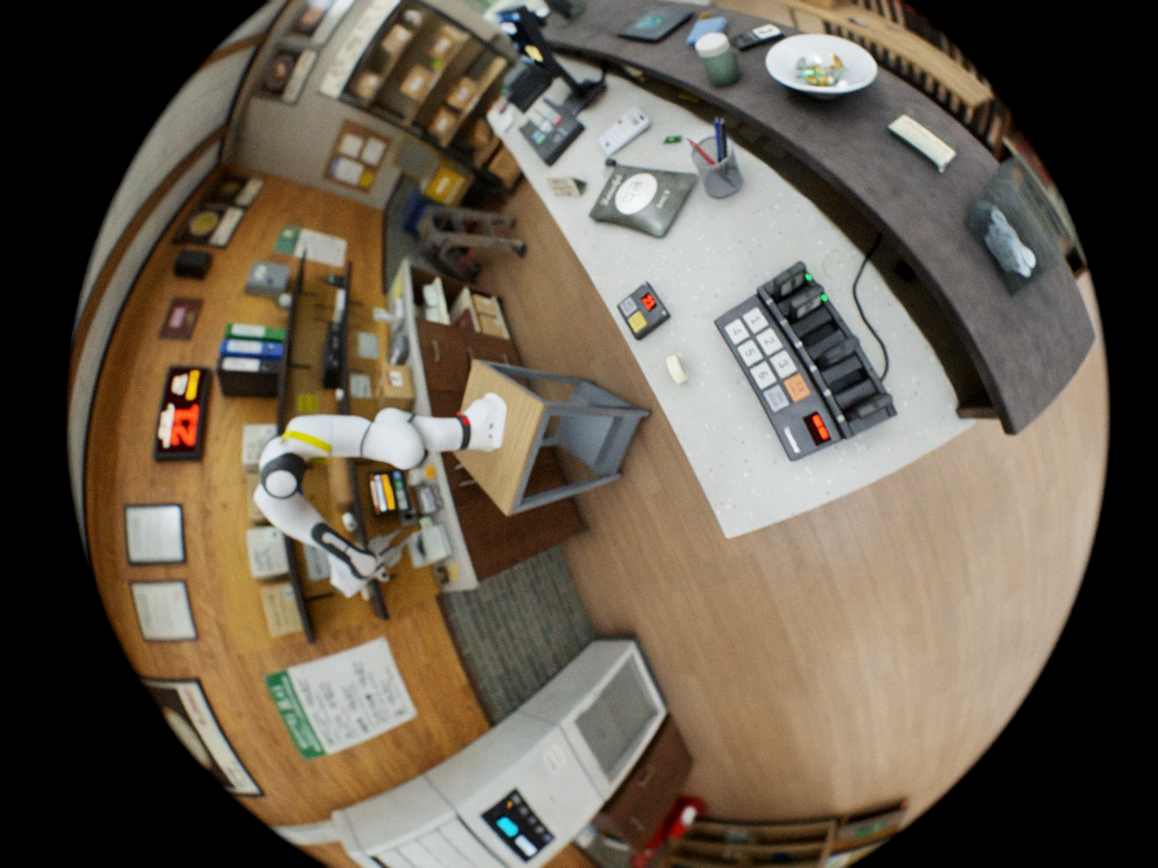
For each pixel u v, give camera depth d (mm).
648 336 584
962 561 599
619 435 1485
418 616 1108
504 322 2331
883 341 329
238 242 1024
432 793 530
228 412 820
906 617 721
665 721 1310
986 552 524
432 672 1000
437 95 1519
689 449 531
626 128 582
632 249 605
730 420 484
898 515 817
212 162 749
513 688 1199
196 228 745
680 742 1234
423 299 2013
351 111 1287
